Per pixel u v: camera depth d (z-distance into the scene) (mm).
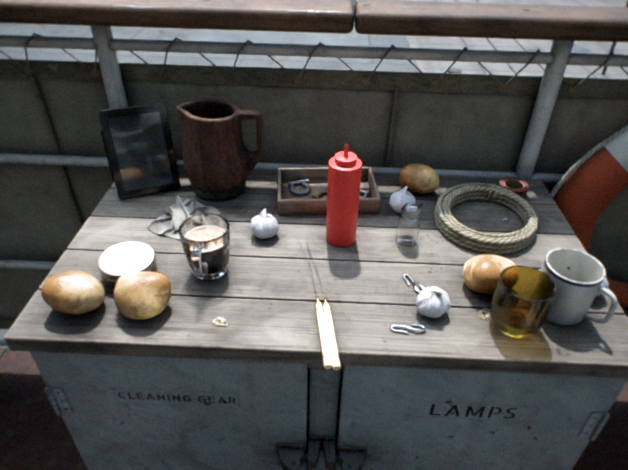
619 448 1444
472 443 852
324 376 788
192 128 926
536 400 774
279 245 903
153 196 1025
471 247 896
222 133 931
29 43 1008
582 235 1103
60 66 1063
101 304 776
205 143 933
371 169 1064
